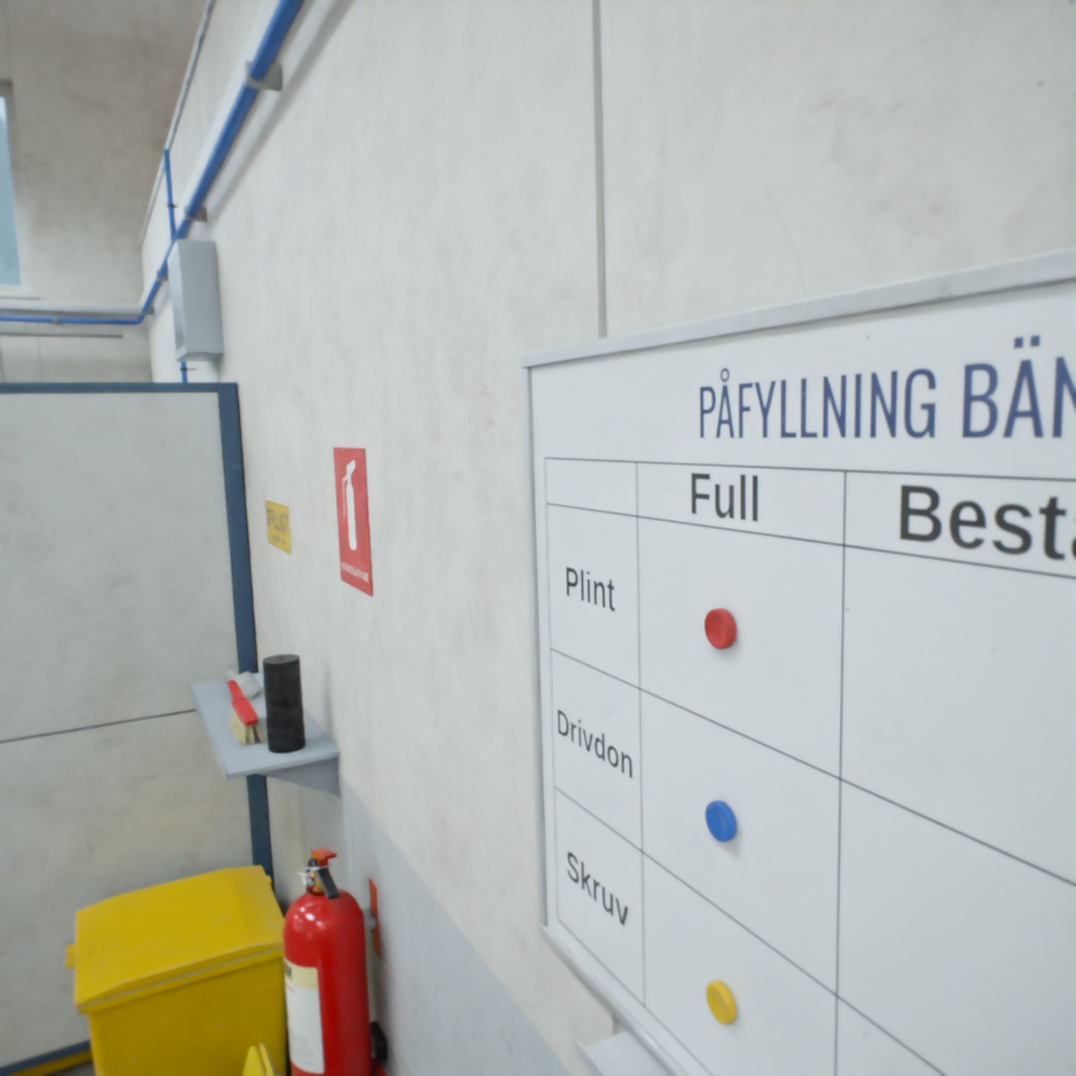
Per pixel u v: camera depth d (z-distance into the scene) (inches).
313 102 60.48
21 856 94.06
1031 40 16.04
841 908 21.53
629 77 27.26
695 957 27.30
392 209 47.87
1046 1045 16.96
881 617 19.66
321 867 60.64
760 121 22.37
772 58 21.81
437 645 47.38
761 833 23.98
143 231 194.24
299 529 76.50
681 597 26.35
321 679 73.75
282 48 67.12
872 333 19.21
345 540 62.30
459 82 38.62
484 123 36.72
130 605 96.61
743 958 25.16
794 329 21.28
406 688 52.95
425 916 53.35
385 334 50.78
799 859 22.72
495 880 42.81
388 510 53.14
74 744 95.38
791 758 22.66
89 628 94.93
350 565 61.66
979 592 17.42
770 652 23.03
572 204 30.95
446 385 43.02
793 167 21.50
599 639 30.92
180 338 109.52
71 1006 97.91
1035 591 16.37
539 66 32.20
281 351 76.88
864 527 19.87
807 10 20.68
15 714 92.45
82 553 93.89
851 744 20.78
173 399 96.56
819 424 20.82
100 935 88.43
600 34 28.48
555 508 33.01
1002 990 17.72
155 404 95.76
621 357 28.14
